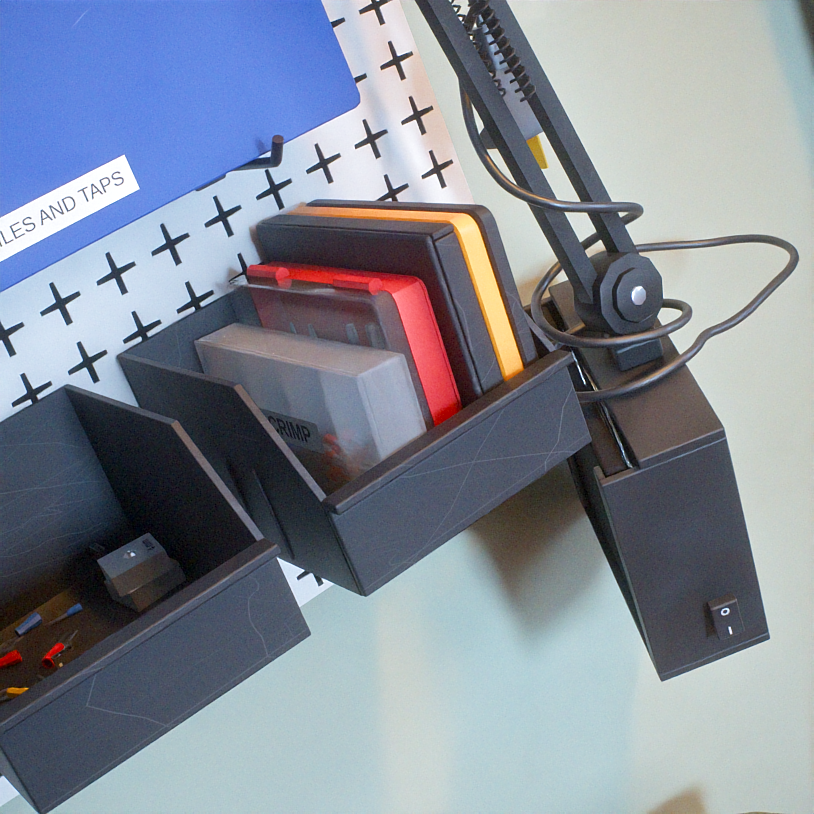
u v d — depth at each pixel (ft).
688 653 2.073
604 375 1.982
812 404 2.719
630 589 2.017
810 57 2.608
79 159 1.632
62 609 1.816
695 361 2.536
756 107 2.545
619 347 1.953
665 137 2.436
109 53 1.639
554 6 2.276
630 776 2.582
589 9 2.315
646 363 1.974
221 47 1.712
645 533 1.915
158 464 1.669
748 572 2.000
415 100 2.074
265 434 1.593
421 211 1.725
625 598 2.220
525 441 1.695
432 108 2.094
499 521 2.344
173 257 1.977
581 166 1.871
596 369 1.996
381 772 2.280
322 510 1.573
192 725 2.086
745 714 2.729
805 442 2.721
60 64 1.609
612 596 2.499
